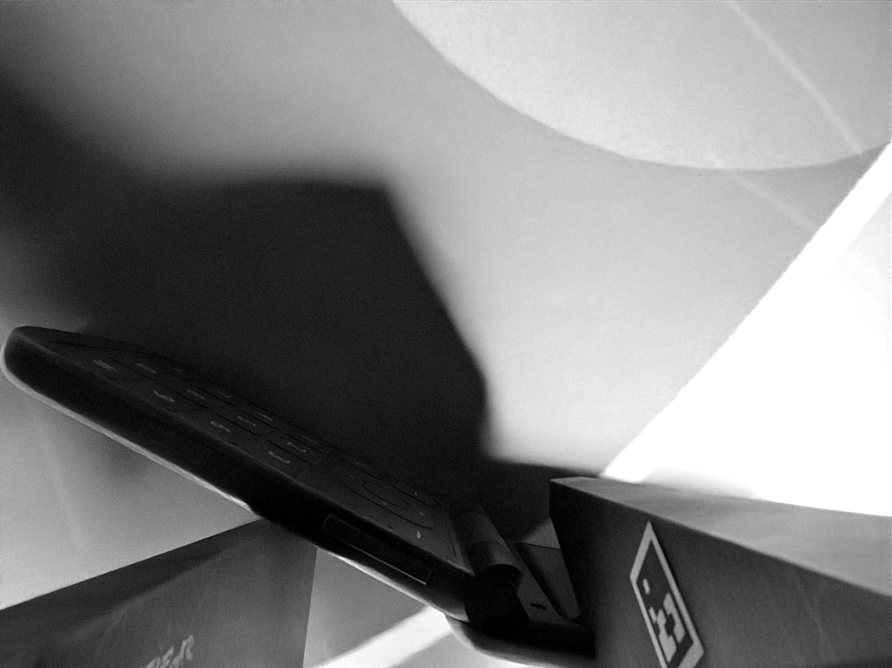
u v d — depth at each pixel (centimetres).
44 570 14.5
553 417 15.3
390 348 15.3
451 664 14.7
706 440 15.5
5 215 15.2
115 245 15.3
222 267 15.3
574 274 15.7
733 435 15.5
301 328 15.3
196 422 10.0
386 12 16.1
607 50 16.3
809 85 16.5
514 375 15.4
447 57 16.1
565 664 9.5
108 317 15.1
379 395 15.2
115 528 14.6
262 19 16.0
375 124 15.8
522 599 10.5
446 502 15.0
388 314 15.4
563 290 15.7
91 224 15.3
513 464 15.2
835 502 15.5
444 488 15.1
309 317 15.3
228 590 7.1
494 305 15.5
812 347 15.8
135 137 15.5
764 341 15.8
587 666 9.5
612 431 15.4
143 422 9.5
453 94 16.0
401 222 15.6
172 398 10.8
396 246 15.6
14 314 15.0
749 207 16.1
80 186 15.4
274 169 15.6
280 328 15.3
